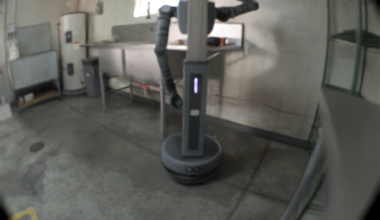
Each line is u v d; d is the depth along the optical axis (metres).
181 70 1.891
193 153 1.288
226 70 1.999
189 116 1.191
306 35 1.436
